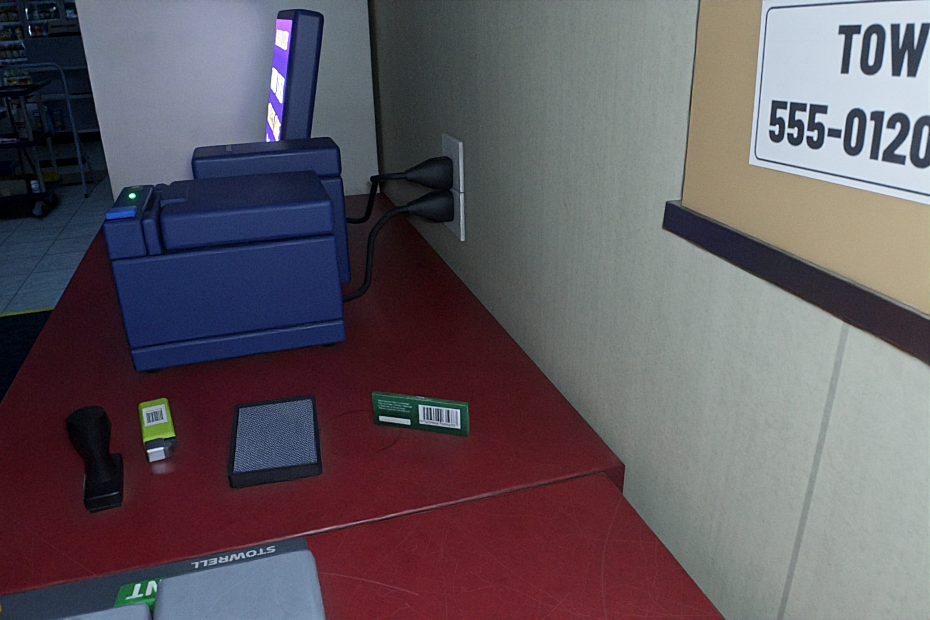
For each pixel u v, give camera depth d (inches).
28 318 121.20
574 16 19.38
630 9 16.64
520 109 24.08
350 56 45.90
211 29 42.78
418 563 16.56
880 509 11.46
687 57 14.81
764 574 14.68
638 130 17.10
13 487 19.34
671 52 15.33
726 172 13.30
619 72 17.55
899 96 9.43
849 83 10.22
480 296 31.55
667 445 17.85
